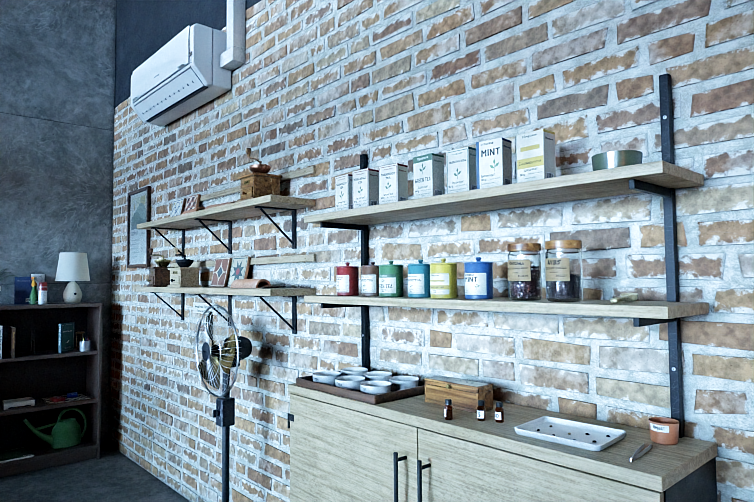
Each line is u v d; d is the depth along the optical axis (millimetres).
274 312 2328
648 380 1296
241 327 2749
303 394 1809
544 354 1495
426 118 1845
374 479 1549
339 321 2168
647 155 1308
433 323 1801
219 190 2958
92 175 4234
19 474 3592
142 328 3769
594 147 1410
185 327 3239
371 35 2072
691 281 1233
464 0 1741
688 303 1150
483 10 1680
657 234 1286
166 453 3407
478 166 1447
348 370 1968
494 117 1637
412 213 1692
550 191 1279
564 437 1215
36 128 3996
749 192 1152
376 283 1788
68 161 4127
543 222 1509
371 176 1791
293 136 2447
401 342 1903
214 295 2980
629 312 1096
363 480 1583
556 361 1468
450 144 1768
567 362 1445
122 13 4283
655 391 1279
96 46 4293
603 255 1385
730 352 1173
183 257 3273
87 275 3968
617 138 1366
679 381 1223
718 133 1198
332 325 2196
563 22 1481
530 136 1354
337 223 1954
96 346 3967
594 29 1418
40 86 4025
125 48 4206
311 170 2307
